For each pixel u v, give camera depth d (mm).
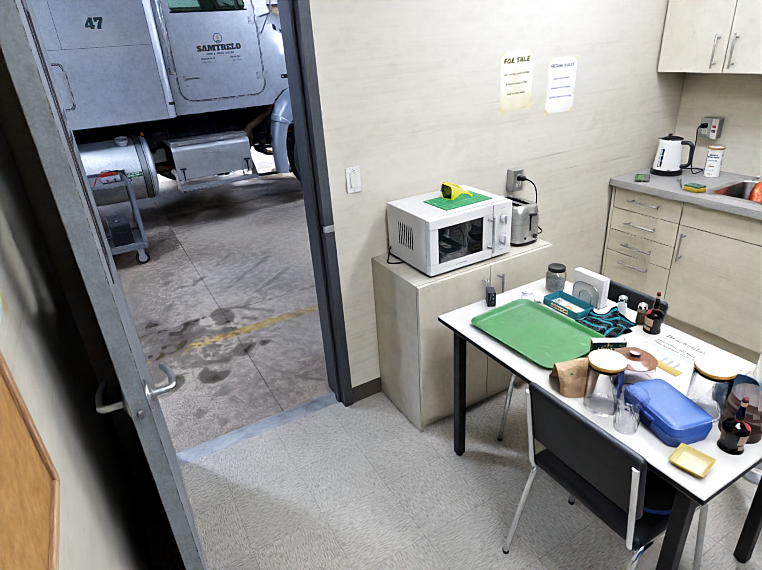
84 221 1006
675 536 1381
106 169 5089
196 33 5202
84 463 1307
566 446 1527
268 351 3297
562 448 1552
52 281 1682
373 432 2557
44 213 1753
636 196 3070
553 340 1870
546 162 2859
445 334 2340
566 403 1560
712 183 2921
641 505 1350
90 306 1933
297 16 1940
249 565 1945
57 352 1399
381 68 2175
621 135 3093
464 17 2285
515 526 1866
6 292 1053
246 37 5446
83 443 1373
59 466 1051
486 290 2143
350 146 2231
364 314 2599
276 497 2229
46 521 800
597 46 2741
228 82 5515
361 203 2360
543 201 2958
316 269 2553
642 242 3118
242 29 5400
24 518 708
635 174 3195
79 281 1883
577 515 2049
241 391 2932
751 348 2718
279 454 2462
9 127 1623
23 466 771
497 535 1991
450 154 2512
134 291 4271
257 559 1965
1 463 685
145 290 4275
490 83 2481
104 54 4753
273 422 2670
